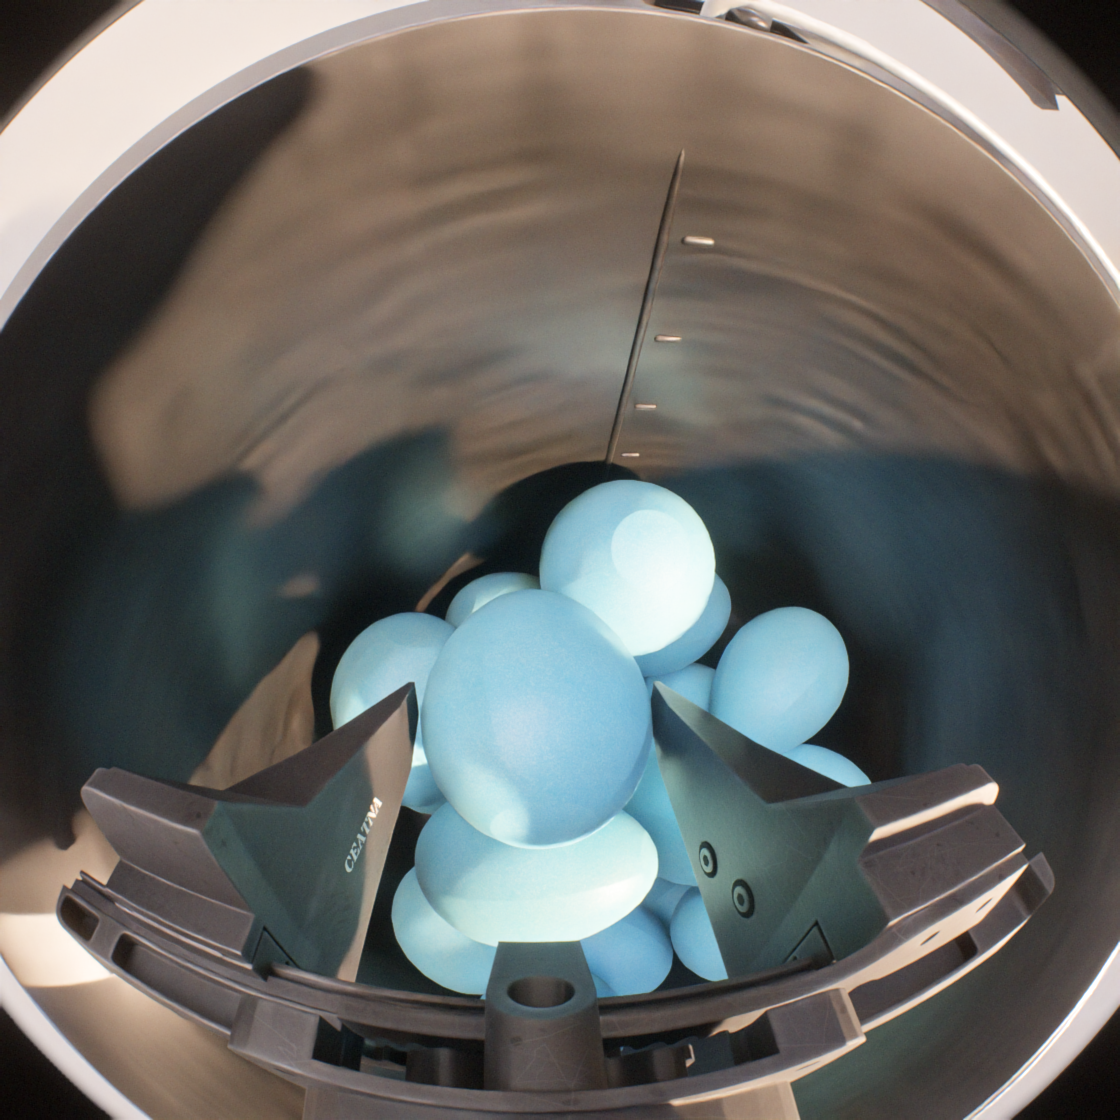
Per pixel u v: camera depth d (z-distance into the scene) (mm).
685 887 203
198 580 90
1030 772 105
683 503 155
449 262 73
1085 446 65
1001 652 123
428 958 138
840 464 139
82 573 58
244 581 106
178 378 58
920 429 107
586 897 113
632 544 139
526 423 134
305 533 116
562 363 112
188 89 154
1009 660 119
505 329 95
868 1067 76
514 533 216
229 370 65
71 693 59
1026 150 140
